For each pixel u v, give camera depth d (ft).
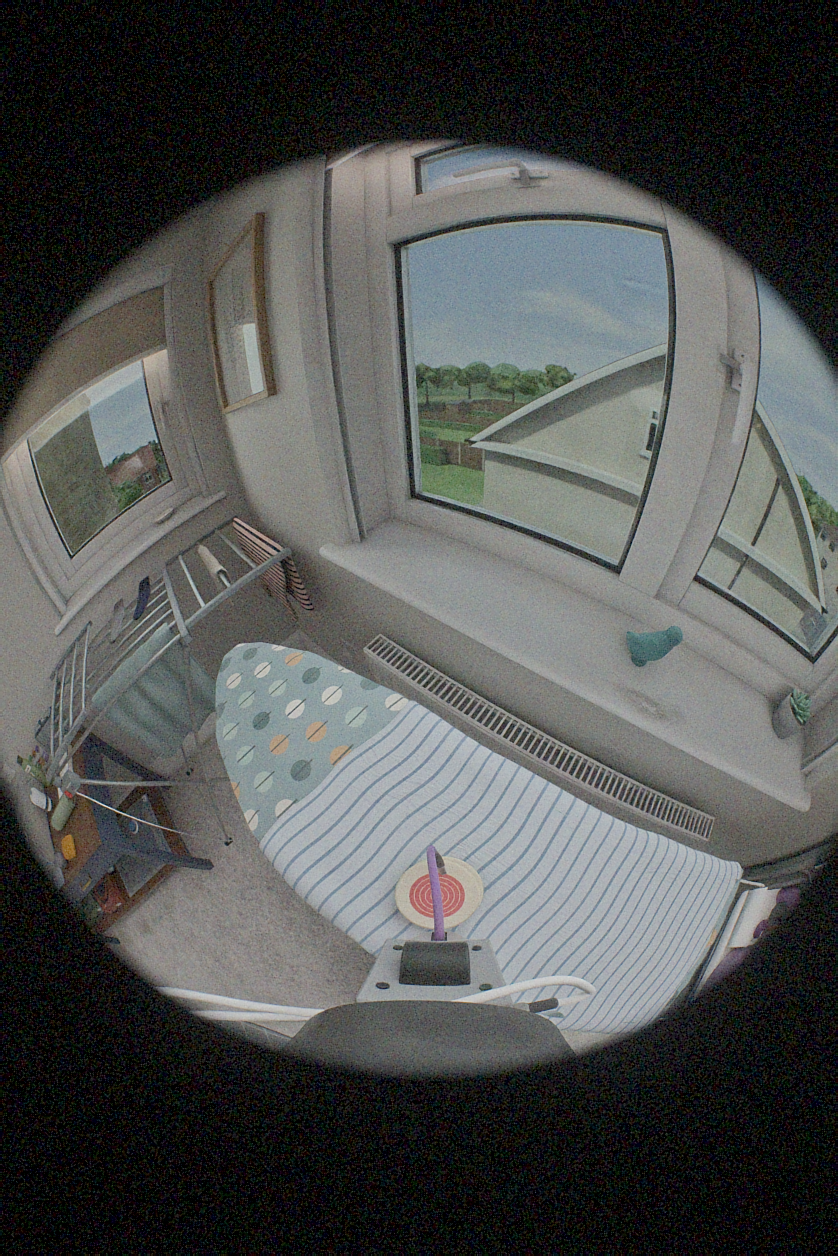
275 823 1.006
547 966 0.472
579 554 1.729
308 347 1.197
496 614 1.696
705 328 0.395
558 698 1.662
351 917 0.714
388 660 2.334
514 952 0.565
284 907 2.172
